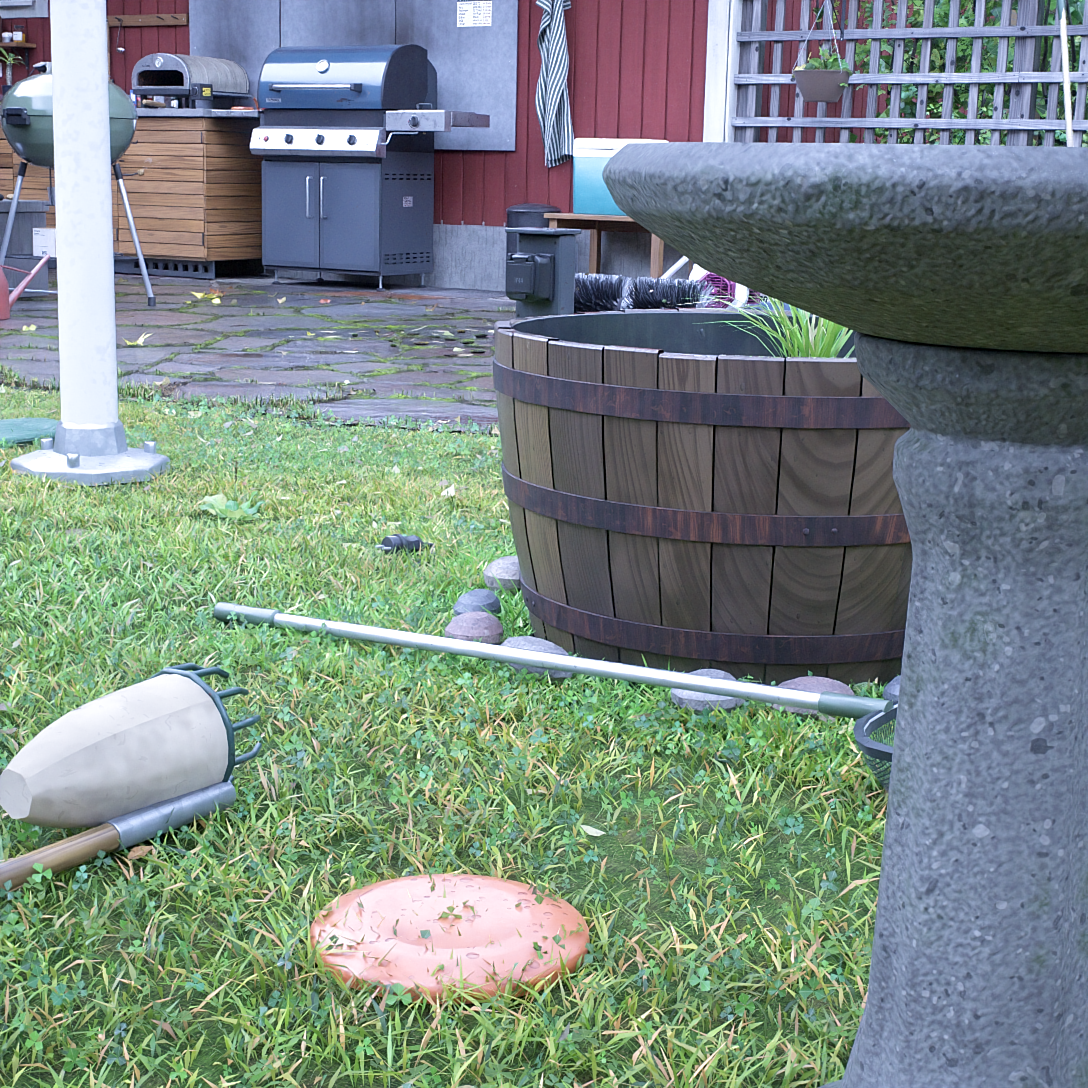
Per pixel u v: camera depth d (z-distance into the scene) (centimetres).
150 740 170.4
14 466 367.9
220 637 240.7
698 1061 133.2
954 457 92.6
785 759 197.9
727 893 161.4
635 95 899.6
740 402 212.2
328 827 171.7
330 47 932.4
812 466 214.3
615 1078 127.8
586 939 150.1
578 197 880.7
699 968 141.0
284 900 154.6
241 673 228.3
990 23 860.6
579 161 876.8
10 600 257.1
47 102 748.3
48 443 378.3
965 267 77.8
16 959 145.3
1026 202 73.2
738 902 162.5
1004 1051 97.8
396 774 190.4
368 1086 128.3
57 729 167.6
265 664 229.0
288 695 217.1
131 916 150.6
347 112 916.8
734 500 216.3
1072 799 96.1
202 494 350.2
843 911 159.6
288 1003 134.4
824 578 219.4
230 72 994.7
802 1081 127.7
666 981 141.7
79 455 361.2
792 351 263.3
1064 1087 99.4
